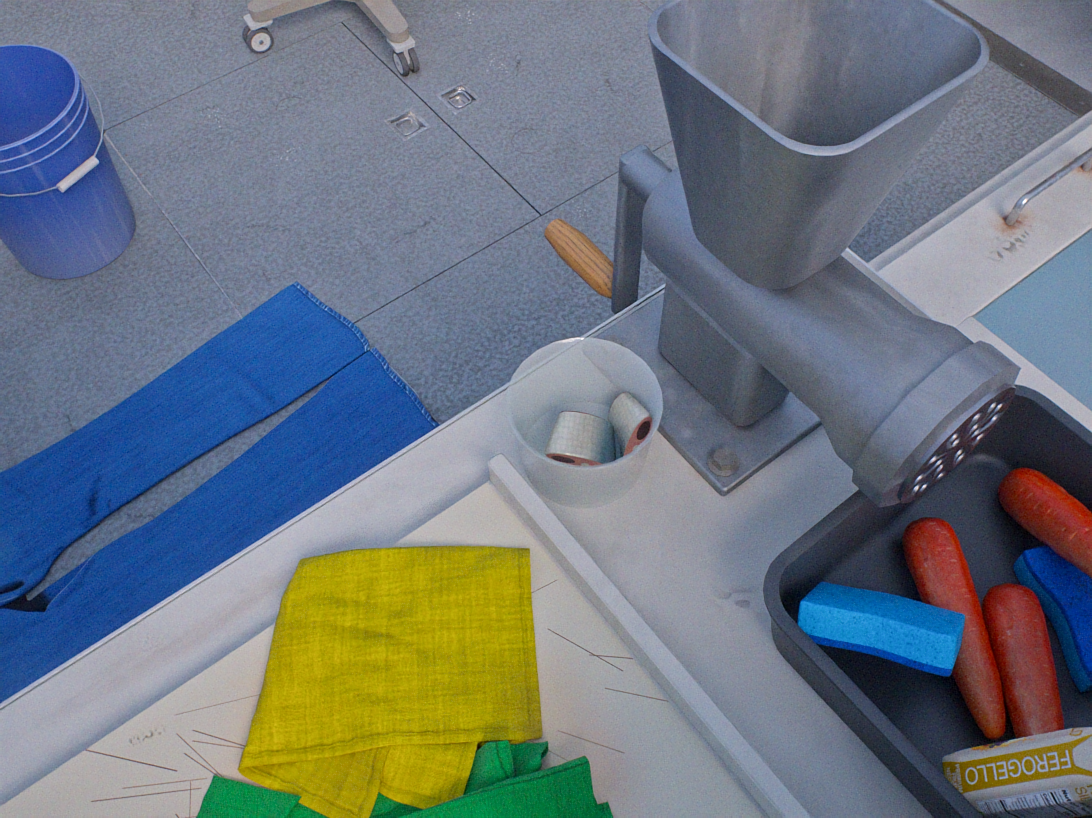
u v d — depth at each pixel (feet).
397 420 6.224
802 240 1.959
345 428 6.197
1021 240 3.766
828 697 2.260
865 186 1.898
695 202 2.121
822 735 2.281
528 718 2.239
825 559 2.400
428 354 6.546
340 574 2.422
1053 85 7.839
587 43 8.235
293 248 7.068
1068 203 3.865
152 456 6.111
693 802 2.150
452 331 6.645
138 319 6.746
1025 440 2.550
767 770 2.099
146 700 2.352
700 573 2.501
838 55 2.089
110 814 2.157
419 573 2.408
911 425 1.982
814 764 2.247
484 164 7.491
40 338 6.672
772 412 2.709
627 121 7.719
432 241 7.082
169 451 6.129
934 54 1.917
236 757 2.217
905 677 2.337
